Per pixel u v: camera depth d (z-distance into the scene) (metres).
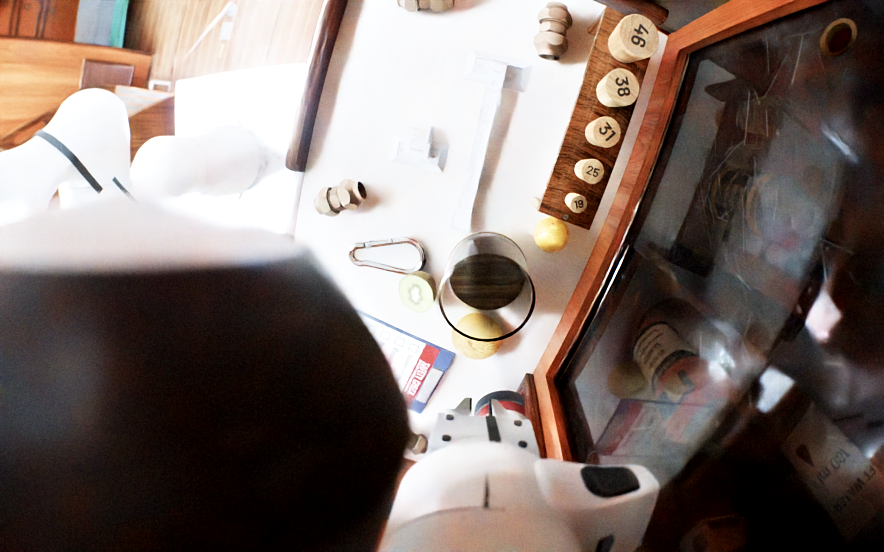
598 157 0.325
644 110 0.360
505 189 0.416
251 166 0.600
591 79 0.299
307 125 0.395
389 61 0.376
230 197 0.642
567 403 0.432
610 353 0.439
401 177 0.425
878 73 0.124
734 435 0.159
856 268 0.111
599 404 0.446
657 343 0.368
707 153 0.335
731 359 0.440
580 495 0.113
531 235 0.432
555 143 0.390
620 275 0.388
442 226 0.441
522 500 0.104
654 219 0.372
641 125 0.364
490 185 0.416
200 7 1.111
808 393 0.141
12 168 0.164
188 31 1.155
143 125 0.835
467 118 0.392
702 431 0.269
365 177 0.429
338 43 0.372
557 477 0.123
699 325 0.411
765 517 0.175
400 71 0.379
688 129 0.329
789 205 0.223
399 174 0.424
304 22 1.129
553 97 0.371
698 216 0.362
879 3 0.075
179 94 0.579
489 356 0.468
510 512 0.096
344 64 0.381
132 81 1.140
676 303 0.404
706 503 0.182
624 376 0.451
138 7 1.103
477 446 0.139
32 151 0.189
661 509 0.190
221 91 0.571
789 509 0.189
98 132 0.264
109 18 0.972
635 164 0.361
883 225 0.100
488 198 0.422
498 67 0.349
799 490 0.178
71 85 0.813
